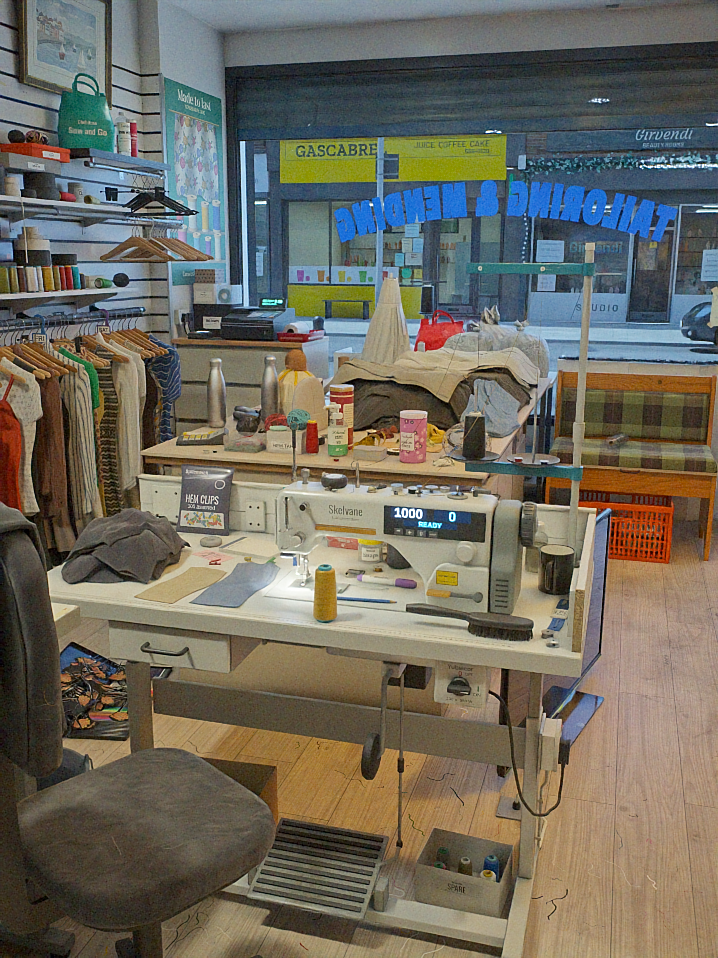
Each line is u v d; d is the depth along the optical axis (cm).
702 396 491.2
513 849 221.1
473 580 185.9
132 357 434.1
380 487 195.9
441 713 304.4
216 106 575.7
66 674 315.7
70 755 237.3
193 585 203.6
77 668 319.8
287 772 270.5
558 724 209.9
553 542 222.6
